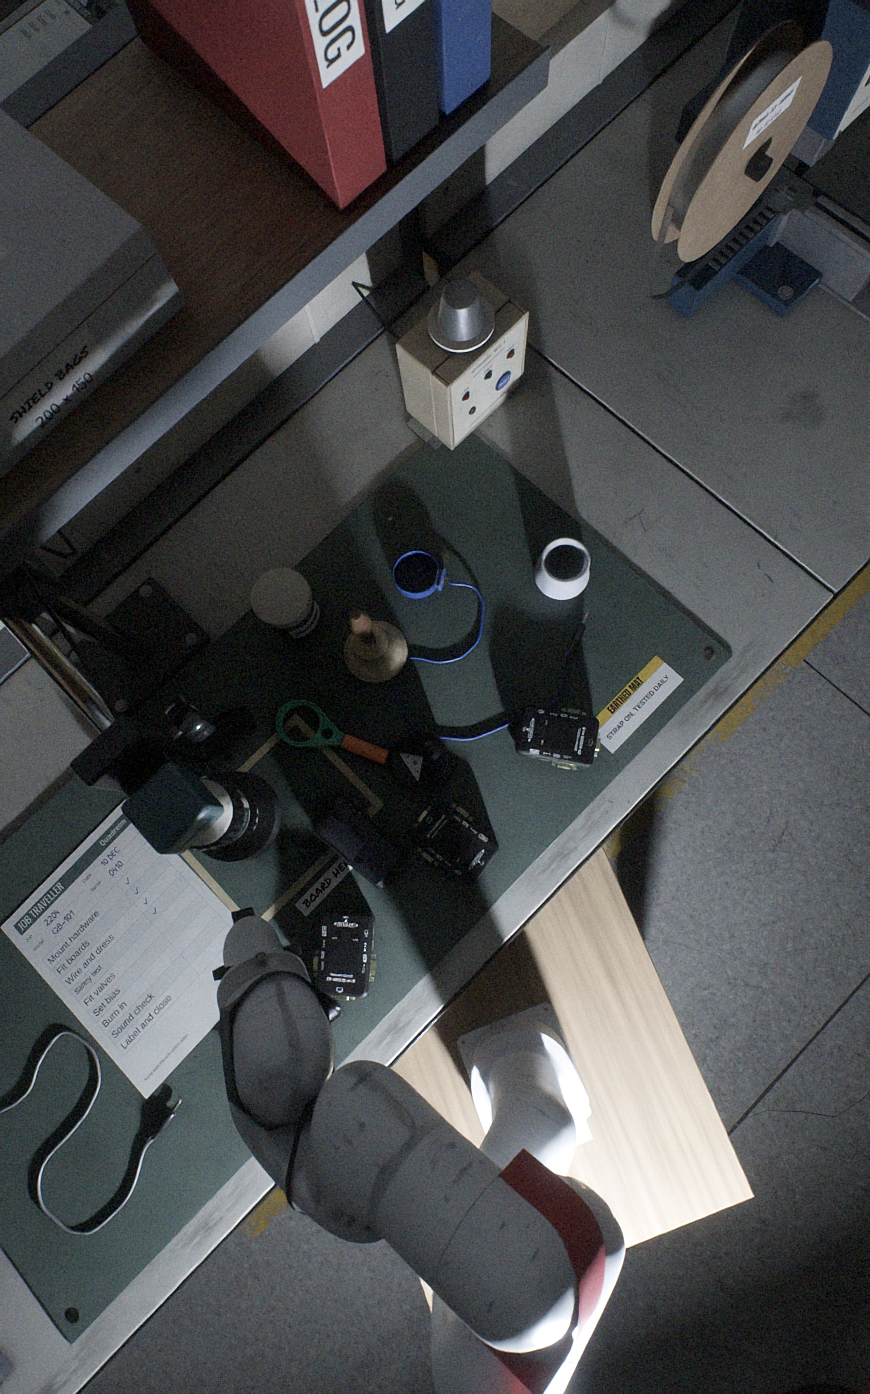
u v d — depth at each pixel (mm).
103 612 1050
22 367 528
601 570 1004
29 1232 890
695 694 964
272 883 952
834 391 1035
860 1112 1643
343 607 1022
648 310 1083
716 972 1723
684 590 993
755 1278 1594
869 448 1014
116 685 1012
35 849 985
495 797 953
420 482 1051
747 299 1074
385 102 559
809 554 990
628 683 970
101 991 940
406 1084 550
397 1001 912
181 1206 883
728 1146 942
